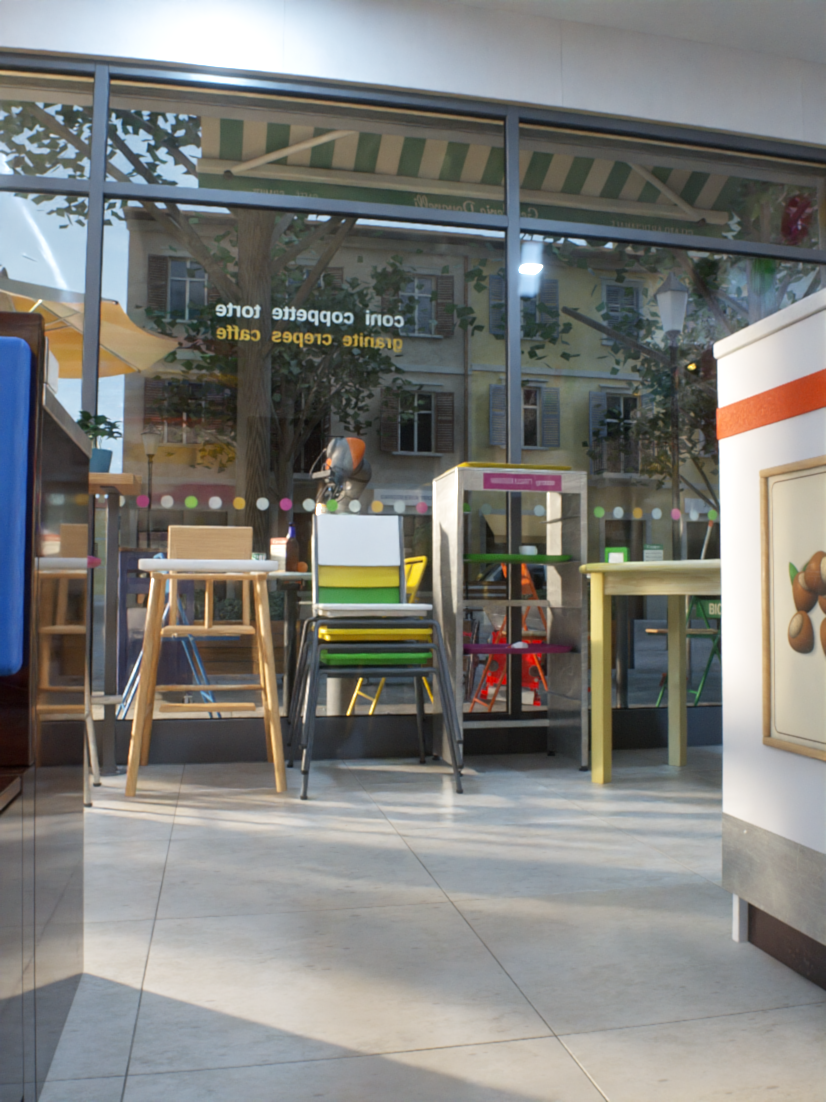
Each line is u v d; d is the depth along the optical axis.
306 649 3.275
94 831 2.398
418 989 1.438
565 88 3.839
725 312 27.266
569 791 2.944
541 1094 1.122
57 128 12.694
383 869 2.090
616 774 3.227
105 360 6.105
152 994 1.406
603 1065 1.193
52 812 1.208
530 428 25.774
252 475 13.792
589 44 3.874
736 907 1.632
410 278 22.511
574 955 1.577
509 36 3.798
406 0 3.710
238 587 13.736
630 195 5.193
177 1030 1.287
